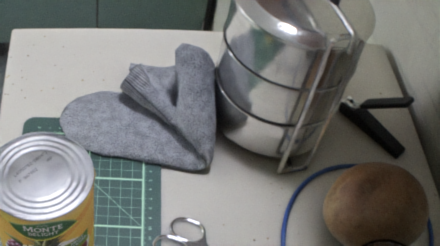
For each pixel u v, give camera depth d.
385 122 0.579
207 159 0.526
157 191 0.528
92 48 0.625
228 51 0.482
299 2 0.432
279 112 0.487
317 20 0.423
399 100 0.519
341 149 0.559
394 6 0.621
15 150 0.423
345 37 0.395
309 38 0.418
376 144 0.564
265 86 0.470
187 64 0.518
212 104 0.526
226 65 0.497
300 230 0.513
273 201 0.528
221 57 0.507
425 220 0.454
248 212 0.522
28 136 0.430
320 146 0.561
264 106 0.488
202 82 0.518
